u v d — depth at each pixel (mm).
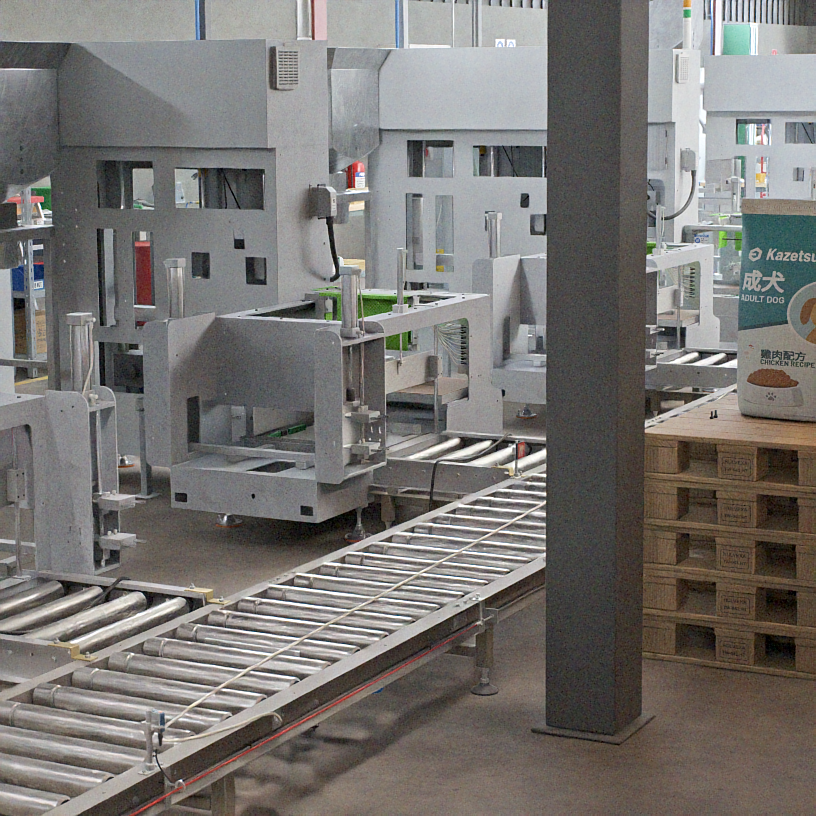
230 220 8706
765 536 5803
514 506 6816
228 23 15652
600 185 5072
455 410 8213
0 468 5747
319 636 5280
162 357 7481
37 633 5247
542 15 20845
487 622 5672
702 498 6233
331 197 8302
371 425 7481
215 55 8065
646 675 5854
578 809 4787
